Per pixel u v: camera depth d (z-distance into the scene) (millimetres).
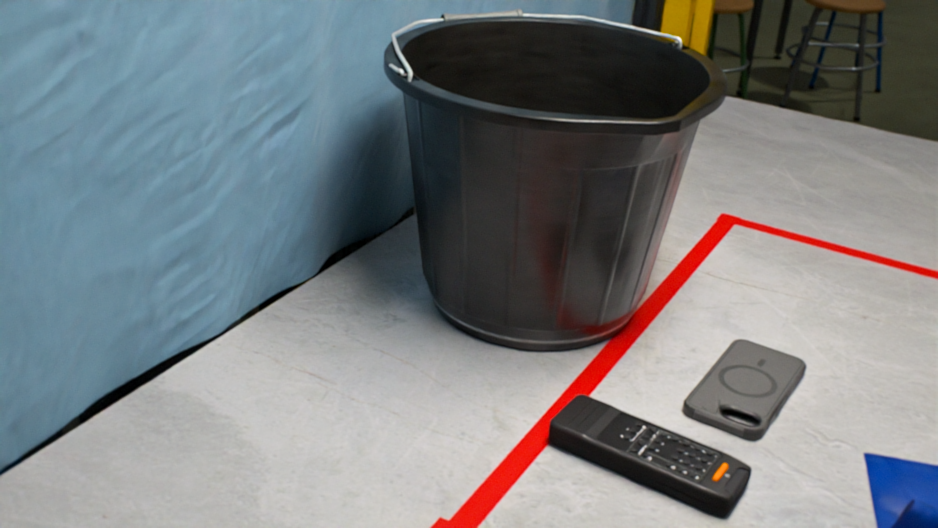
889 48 5483
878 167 1572
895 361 1088
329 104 1133
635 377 1033
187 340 1028
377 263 1210
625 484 888
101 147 870
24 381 856
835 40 5560
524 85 1195
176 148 940
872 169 1564
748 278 1232
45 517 812
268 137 1050
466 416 960
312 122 1096
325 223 1187
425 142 998
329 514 834
